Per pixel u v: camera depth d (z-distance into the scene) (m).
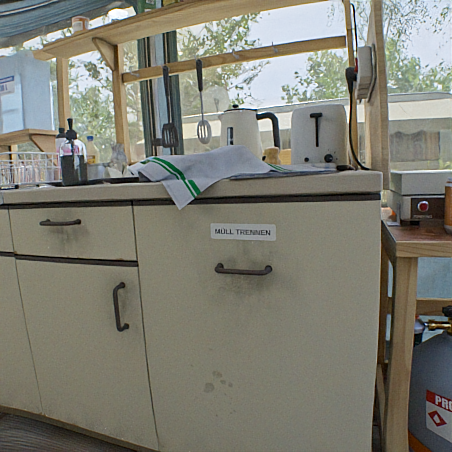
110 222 0.834
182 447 0.860
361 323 0.659
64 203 0.877
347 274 0.656
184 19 1.224
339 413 0.699
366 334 0.659
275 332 0.724
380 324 1.162
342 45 1.140
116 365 0.893
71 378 0.967
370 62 0.655
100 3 1.540
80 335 0.924
